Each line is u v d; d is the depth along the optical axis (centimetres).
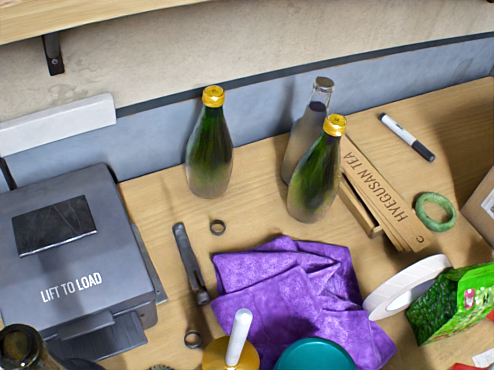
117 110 58.6
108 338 44.4
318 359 42.0
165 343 52.6
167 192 67.5
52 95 51.6
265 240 63.9
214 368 36.1
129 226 47.4
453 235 67.9
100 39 49.3
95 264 44.5
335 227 66.6
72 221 46.2
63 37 46.6
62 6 24.6
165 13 50.9
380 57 77.1
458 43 85.8
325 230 66.1
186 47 56.3
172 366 50.8
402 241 63.3
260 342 51.3
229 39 58.6
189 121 67.0
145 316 49.5
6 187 58.4
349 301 56.2
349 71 76.0
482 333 57.0
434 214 70.3
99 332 44.7
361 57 74.6
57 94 51.9
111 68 53.1
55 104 52.8
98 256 44.9
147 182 68.3
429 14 74.1
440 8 74.2
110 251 45.4
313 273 54.5
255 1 55.7
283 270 56.0
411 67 84.2
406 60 81.6
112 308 44.2
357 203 67.3
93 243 45.5
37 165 58.5
